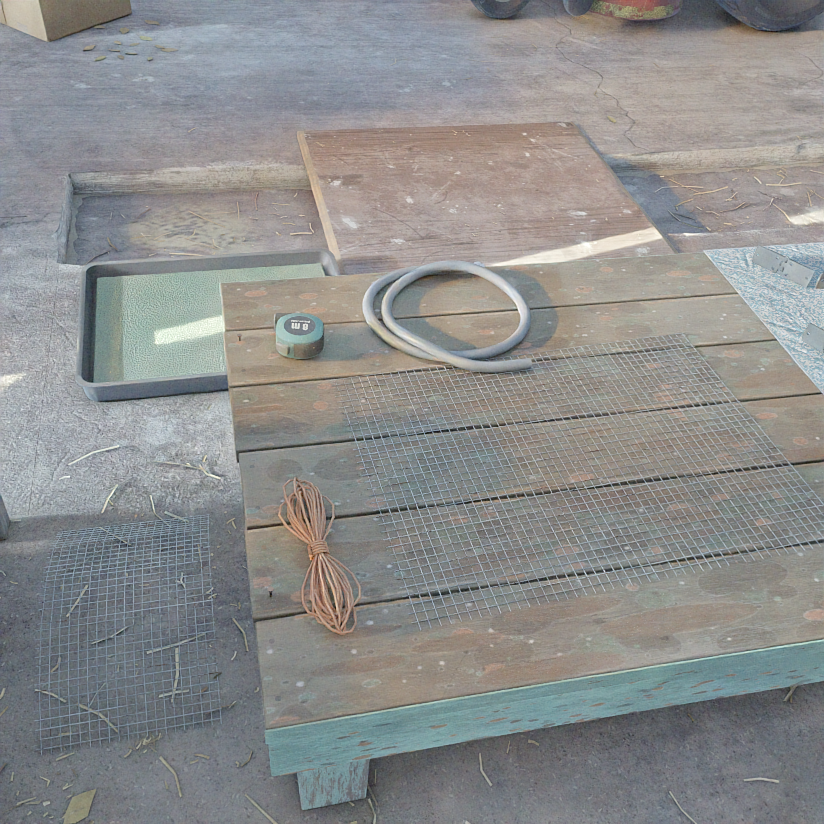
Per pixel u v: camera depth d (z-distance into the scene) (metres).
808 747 1.298
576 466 1.241
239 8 3.360
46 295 1.962
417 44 3.230
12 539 1.467
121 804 1.167
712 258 1.675
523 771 1.238
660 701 1.089
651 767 1.257
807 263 1.685
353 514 1.149
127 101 2.705
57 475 1.577
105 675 1.299
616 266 1.635
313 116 2.730
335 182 2.412
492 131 2.717
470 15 3.494
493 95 2.946
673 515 1.187
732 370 1.428
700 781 1.247
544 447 1.265
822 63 3.360
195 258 2.016
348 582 1.021
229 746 1.233
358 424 1.271
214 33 3.159
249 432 1.243
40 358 1.805
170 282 1.976
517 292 1.514
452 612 1.046
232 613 1.391
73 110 2.632
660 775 1.249
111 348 1.793
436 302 1.510
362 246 2.184
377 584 1.068
